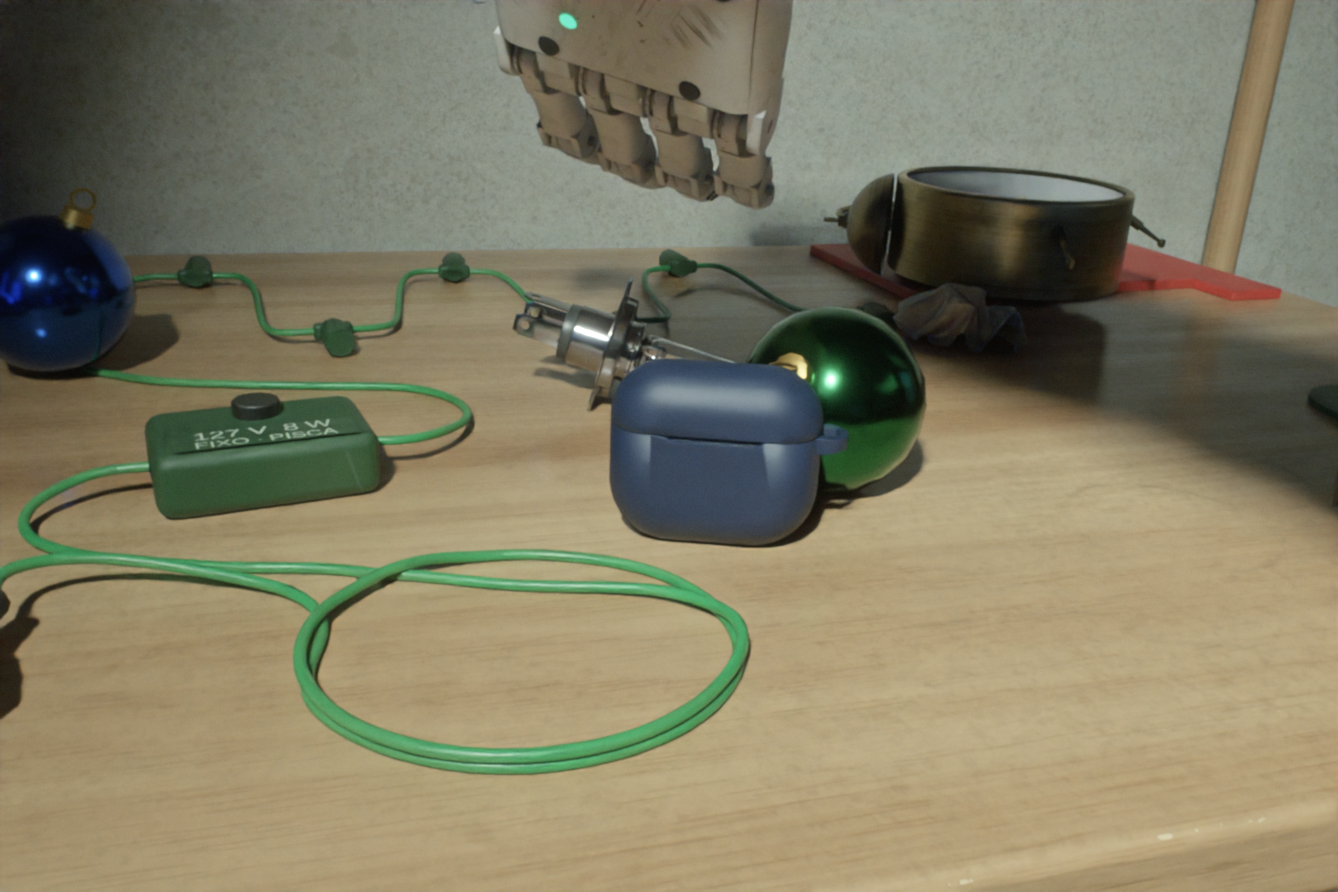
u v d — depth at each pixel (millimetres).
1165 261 702
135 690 243
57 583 284
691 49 280
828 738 238
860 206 608
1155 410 450
